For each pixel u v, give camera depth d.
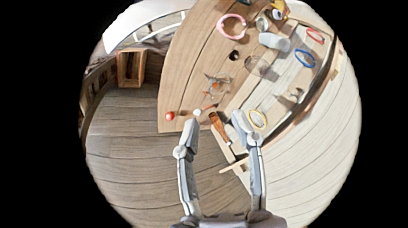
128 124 0.417
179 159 0.050
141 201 0.146
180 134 0.665
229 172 0.614
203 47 0.280
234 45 0.322
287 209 0.200
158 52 0.662
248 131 0.060
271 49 0.368
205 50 0.292
